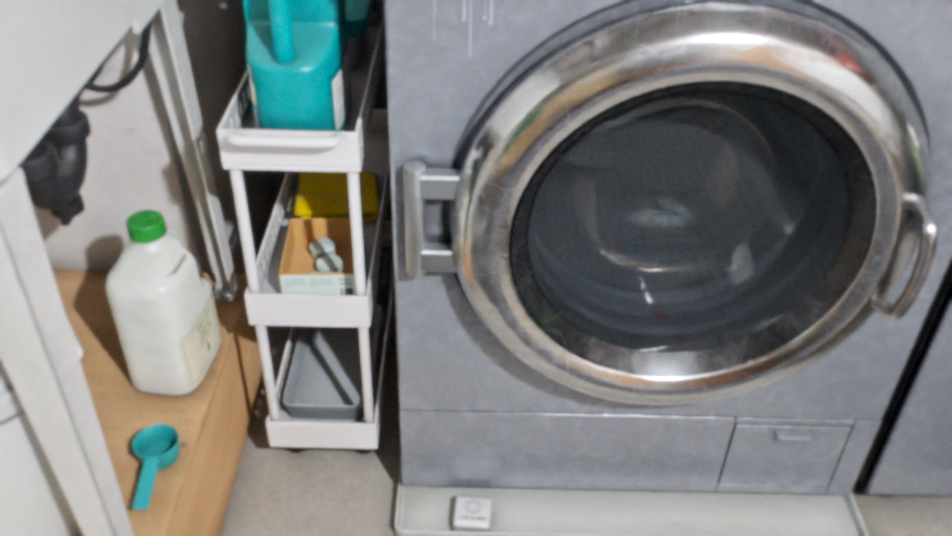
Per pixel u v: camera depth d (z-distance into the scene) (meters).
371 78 1.159
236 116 1.108
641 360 1.132
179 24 1.140
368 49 1.331
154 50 1.167
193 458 1.162
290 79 1.007
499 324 1.070
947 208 1.041
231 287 1.385
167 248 1.149
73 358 0.846
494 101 0.969
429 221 1.056
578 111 0.895
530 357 1.102
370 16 1.270
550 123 0.904
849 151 0.942
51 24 0.777
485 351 1.182
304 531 1.319
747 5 0.870
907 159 0.930
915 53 0.926
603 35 0.880
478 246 1.000
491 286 1.031
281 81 1.009
